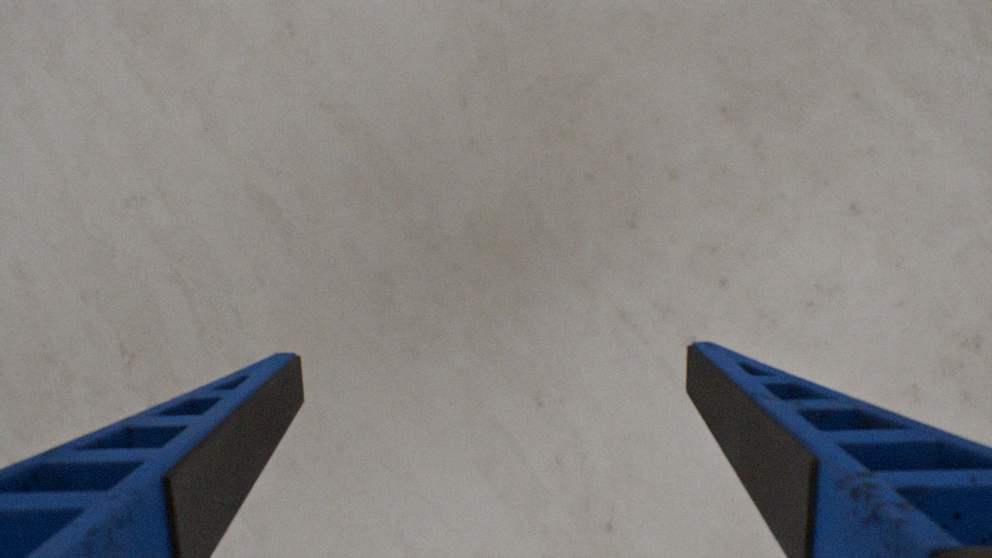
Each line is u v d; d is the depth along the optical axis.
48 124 0.353
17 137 0.355
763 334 0.301
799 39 0.305
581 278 0.313
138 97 0.347
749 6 0.309
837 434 0.090
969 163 0.293
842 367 0.296
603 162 0.314
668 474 0.303
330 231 0.330
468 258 0.320
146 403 0.338
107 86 0.349
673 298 0.307
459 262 0.321
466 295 0.319
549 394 0.312
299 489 0.325
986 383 0.288
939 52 0.297
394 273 0.324
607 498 0.306
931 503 0.076
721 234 0.305
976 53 0.295
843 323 0.297
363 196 0.328
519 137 0.320
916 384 0.292
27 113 0.355
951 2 0.297
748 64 0.307
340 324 0.327
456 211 0.322
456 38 0.326
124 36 0.349
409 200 0.325
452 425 0.317
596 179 0.314
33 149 0.353
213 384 0.120
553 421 0.311
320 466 0.325
